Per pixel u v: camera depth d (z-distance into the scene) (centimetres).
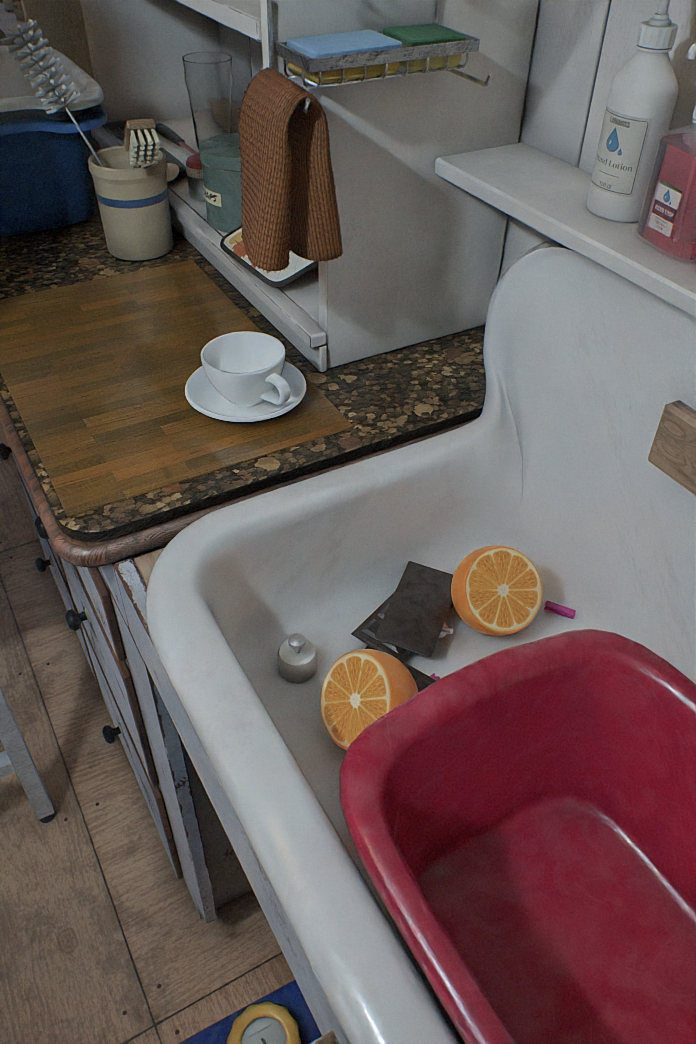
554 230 80.6
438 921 51.7
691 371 73.9
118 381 101.9
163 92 162.0
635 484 82.9
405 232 98.5
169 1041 127.4
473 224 102.9
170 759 98.9
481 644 90.8
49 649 185.0
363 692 77.0
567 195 85.5
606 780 73.7
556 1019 62.7
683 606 81.5
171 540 80.3
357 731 76.6
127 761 164.0
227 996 132.3
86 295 119.0
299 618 91.4
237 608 85.8
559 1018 62.7
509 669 65.2
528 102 96.1
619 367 80.9
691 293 69.1
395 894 52.5
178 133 158.8
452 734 64.1
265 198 78.3
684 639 82.5
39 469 88.8
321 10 78.3
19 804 156.7
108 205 122.8
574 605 93.8
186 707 67.0
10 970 134.7
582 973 65.2
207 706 65.4
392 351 108.9
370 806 57.0
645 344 77.5
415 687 77.6
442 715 62.8
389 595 95.3
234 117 152.2
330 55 74.4
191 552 78.3
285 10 76.7
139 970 135.0
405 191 95.1
